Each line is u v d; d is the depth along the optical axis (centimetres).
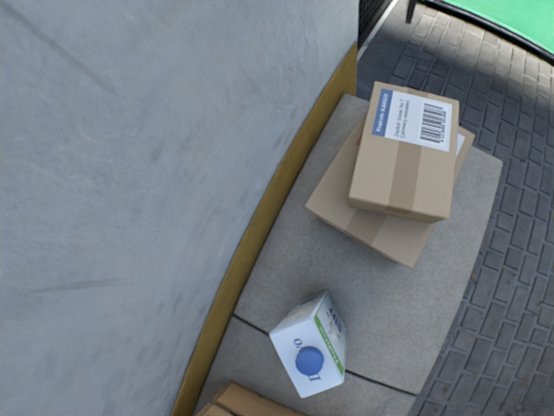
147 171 15.5
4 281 6.3
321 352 23.5
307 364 22.0
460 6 94.9
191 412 35.8
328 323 30.4
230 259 35.3
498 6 95.8
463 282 43.7
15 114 5.7
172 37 12.5
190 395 33.6
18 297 7.1
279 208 46.8
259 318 41.4
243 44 19.4
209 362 38.5
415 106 30.9
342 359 27.5
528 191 96.5
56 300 9.7
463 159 36.8
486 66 112.7
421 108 30.9
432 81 108.6
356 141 37.1
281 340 23.8
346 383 39.0
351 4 36.1
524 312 84.7
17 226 6.9
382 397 38.4
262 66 23.7
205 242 27.0
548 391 74.9
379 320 41.9
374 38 114.6
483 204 47.4
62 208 9.5
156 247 19.0
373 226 34.1
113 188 12.9
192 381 33.1
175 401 29.0
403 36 115.6
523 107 107.1
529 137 103.9
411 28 117.4
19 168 6.5
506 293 86.1
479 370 78.6
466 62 112.7
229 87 20.6
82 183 10.5
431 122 30.4
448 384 77.8
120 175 13.2
